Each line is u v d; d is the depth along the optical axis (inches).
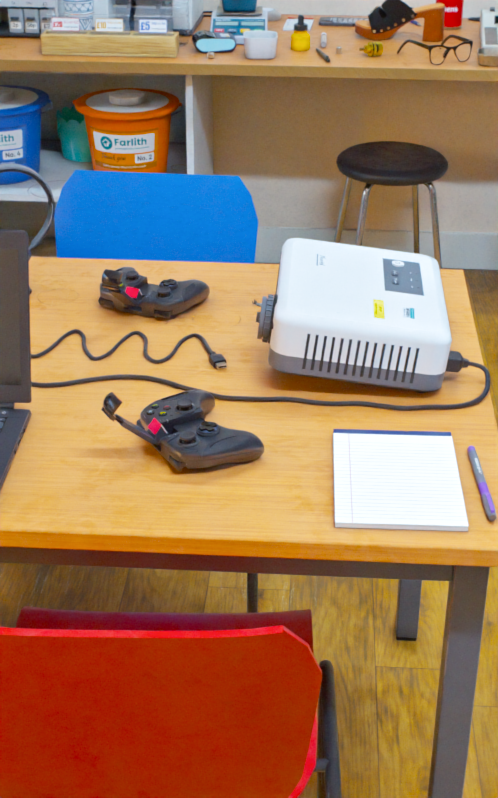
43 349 70.32
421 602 96.69
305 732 49.36
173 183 89.47
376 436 61.41
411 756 82.26
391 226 154.55
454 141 148.95
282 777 51.70
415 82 145.87
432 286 69.21
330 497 57.08
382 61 122.59
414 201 144.56
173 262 81.78
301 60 122.73
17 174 134.74
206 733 49.04
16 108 130.59
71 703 47.61
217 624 66.80
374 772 80.98
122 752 50.09
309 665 46.06
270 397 64.97
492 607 96.21
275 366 65.01
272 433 62.19
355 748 82.87
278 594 97.46
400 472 58.48
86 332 72.32
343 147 150.12
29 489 57.50
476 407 64.70
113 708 47.82
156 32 123.15
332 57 123.92
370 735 83.94
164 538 54.36
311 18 139.07
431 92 146.31
